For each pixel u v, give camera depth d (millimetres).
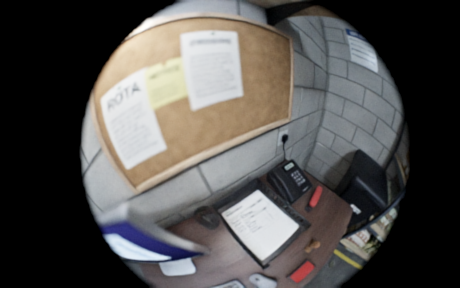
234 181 496
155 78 127
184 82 178
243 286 146
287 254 258
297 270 177
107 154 90
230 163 421
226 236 347
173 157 249
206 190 410
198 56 158
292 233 329
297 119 593
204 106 241
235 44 181
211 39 142
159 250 89
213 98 243
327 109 811
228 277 187
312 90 558
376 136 401
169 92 168
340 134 788
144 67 92
